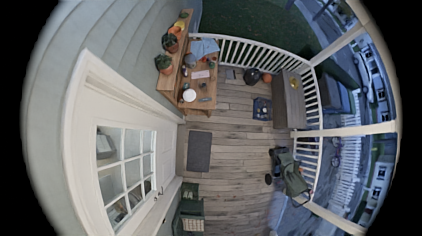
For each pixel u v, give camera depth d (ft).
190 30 5.726
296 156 7.471
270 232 6.342
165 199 3.814
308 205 4.072
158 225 2.265
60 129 0.408
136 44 1.514
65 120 0.429
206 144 7.227
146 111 2.876
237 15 9.026
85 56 0.536
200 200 6.729
